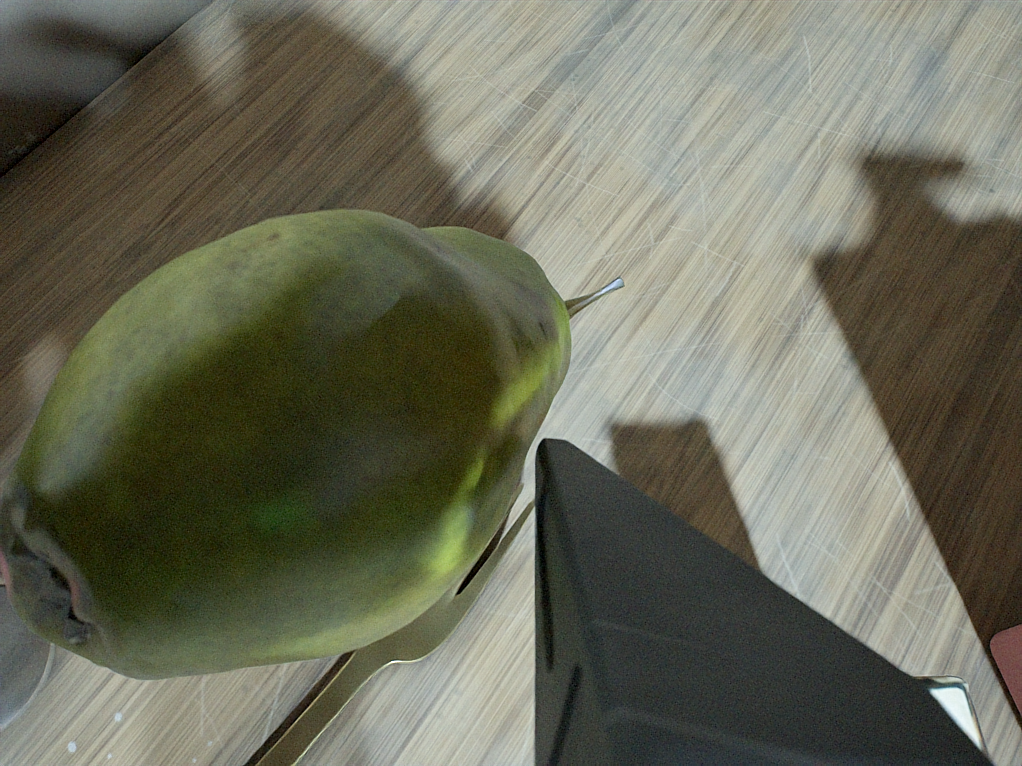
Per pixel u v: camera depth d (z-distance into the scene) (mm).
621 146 330
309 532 81
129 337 87
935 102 331
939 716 58
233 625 84
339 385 83
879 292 292
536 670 86
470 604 248
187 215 326
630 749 51
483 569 250
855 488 260
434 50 361
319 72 359
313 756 234
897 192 312
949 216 306
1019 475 259
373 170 332
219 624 84
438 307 92
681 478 265
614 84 346
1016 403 270
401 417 85
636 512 87
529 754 231
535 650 88
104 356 87
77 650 93
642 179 322
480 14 370
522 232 313
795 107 334
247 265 90
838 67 343
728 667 60
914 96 333
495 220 317
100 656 91
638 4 367
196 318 85
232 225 323
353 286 88
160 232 323
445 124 341
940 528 253
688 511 260
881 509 257
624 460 269
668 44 355
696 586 72
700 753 51
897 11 356
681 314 293
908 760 53
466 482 91
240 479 79
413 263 95
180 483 79
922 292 291
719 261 302
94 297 311
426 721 236
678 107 338
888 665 64
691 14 362
